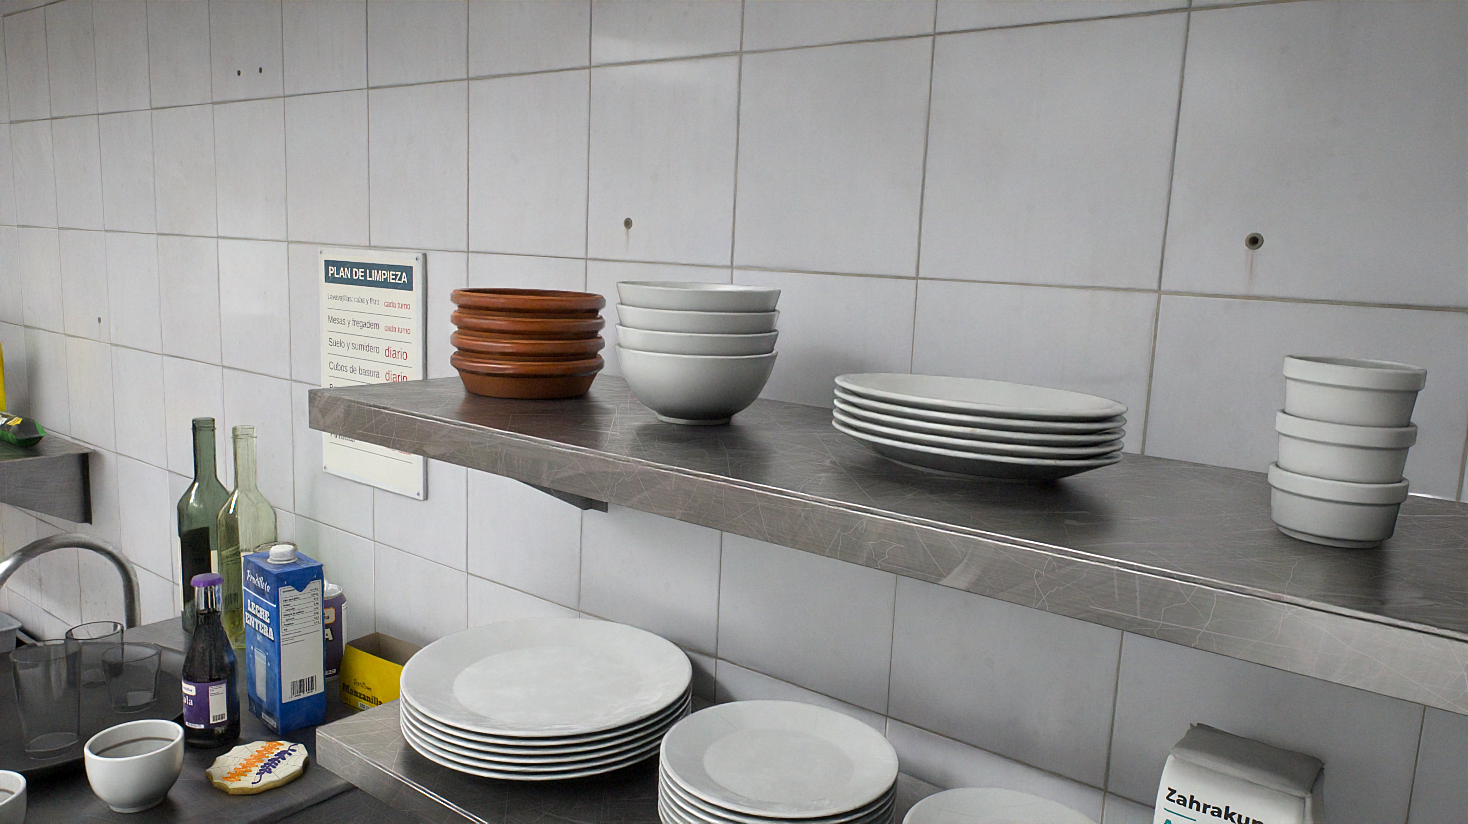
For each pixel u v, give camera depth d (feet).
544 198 3.814
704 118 3.333
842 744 2.847
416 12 4.148
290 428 5.039
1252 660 1.545
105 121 5.904
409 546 4.547
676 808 2.576
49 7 6.196
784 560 3.322
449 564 4.386
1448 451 2.224
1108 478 2.263
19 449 6.247
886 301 3.005
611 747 2.904
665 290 2.538
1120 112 2.560
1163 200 2.520
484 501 4.203
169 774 3.362
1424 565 1.689
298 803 3.451
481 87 3.960
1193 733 2.327
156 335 5.791
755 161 3.232
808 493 2.005
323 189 4.665
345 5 4.426
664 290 2.539
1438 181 2.186
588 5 3.587
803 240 3.155
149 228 5.711
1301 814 2.118
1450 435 2.219
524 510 4.060
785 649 3.356
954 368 2.898
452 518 4.341
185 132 5.364
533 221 3.862
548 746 2.861
